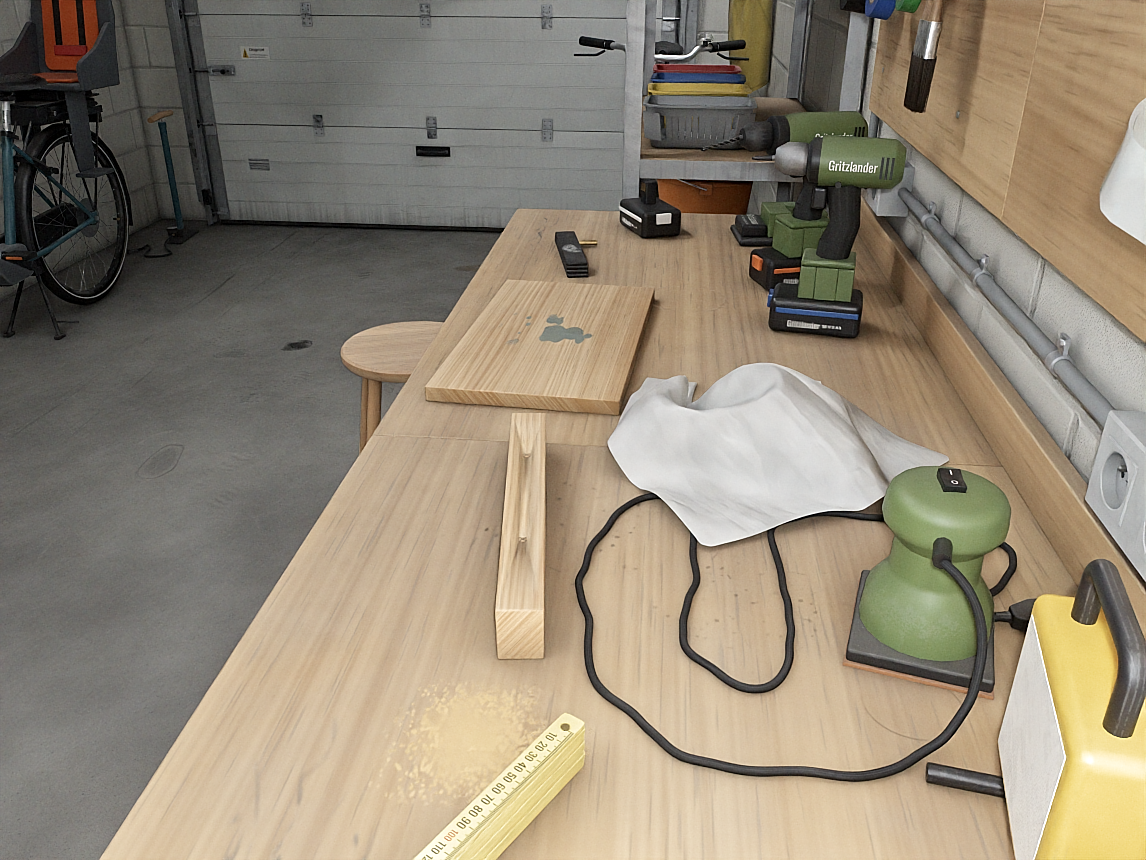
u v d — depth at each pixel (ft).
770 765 1.973
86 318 12.960
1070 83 2.581
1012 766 1.652
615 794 1.904
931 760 1.987
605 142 16.087
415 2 15.427
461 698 2.147
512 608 2.205
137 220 16.978
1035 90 2.830
